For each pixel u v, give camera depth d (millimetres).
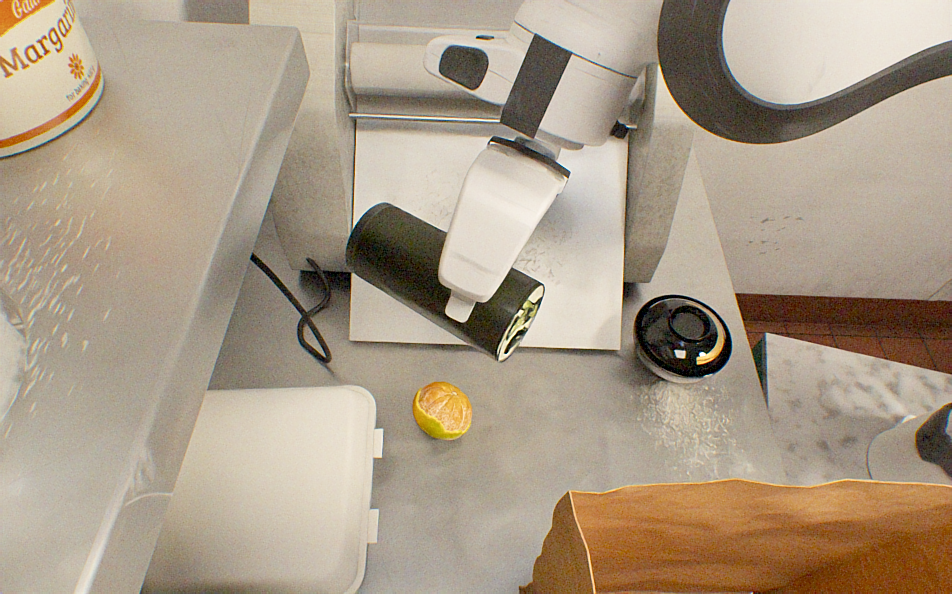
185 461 580
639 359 760
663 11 253
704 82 246
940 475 709
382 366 740
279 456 586
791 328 1883
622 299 815
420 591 592
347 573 545
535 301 452
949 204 1435
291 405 619
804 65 225
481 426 698
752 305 1818
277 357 742
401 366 741
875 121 1233
